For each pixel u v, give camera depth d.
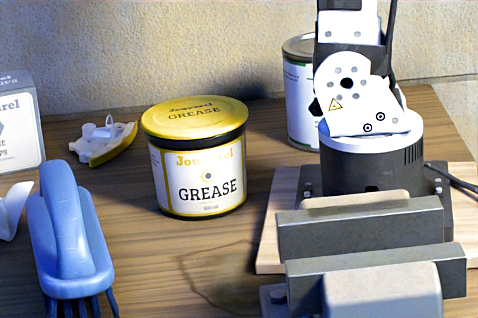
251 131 1.379
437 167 1.145
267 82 1.466
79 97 1.459
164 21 1.430
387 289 0.781
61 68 1.444
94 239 1.062
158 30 1.433
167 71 1.453
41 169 1.095
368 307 0.778
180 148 1.153
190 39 1.440
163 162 1.169
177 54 1.446
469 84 1.483
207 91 1.466
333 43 1.058
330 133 1.087
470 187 1.130
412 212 0.860
